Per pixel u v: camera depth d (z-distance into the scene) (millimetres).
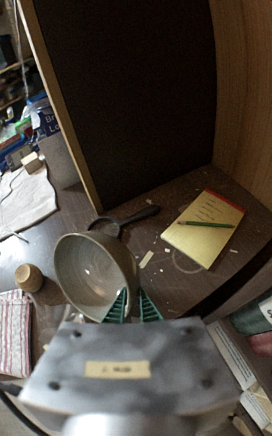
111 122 323
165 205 464
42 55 180
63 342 111
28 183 648
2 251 470
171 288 335
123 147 376
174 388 65
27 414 581
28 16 113
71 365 88
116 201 476
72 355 97
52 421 53
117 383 74
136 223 446
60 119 277
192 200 458
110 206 478
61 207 530
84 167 368
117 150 375
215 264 344
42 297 366
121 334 121
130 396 64
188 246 374
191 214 422
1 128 1057
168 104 340
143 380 75
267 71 190
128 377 78
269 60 165
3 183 707
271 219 372
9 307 343
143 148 399
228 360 283
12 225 520
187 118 386
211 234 379
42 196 576
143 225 438
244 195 436
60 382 72
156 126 371
